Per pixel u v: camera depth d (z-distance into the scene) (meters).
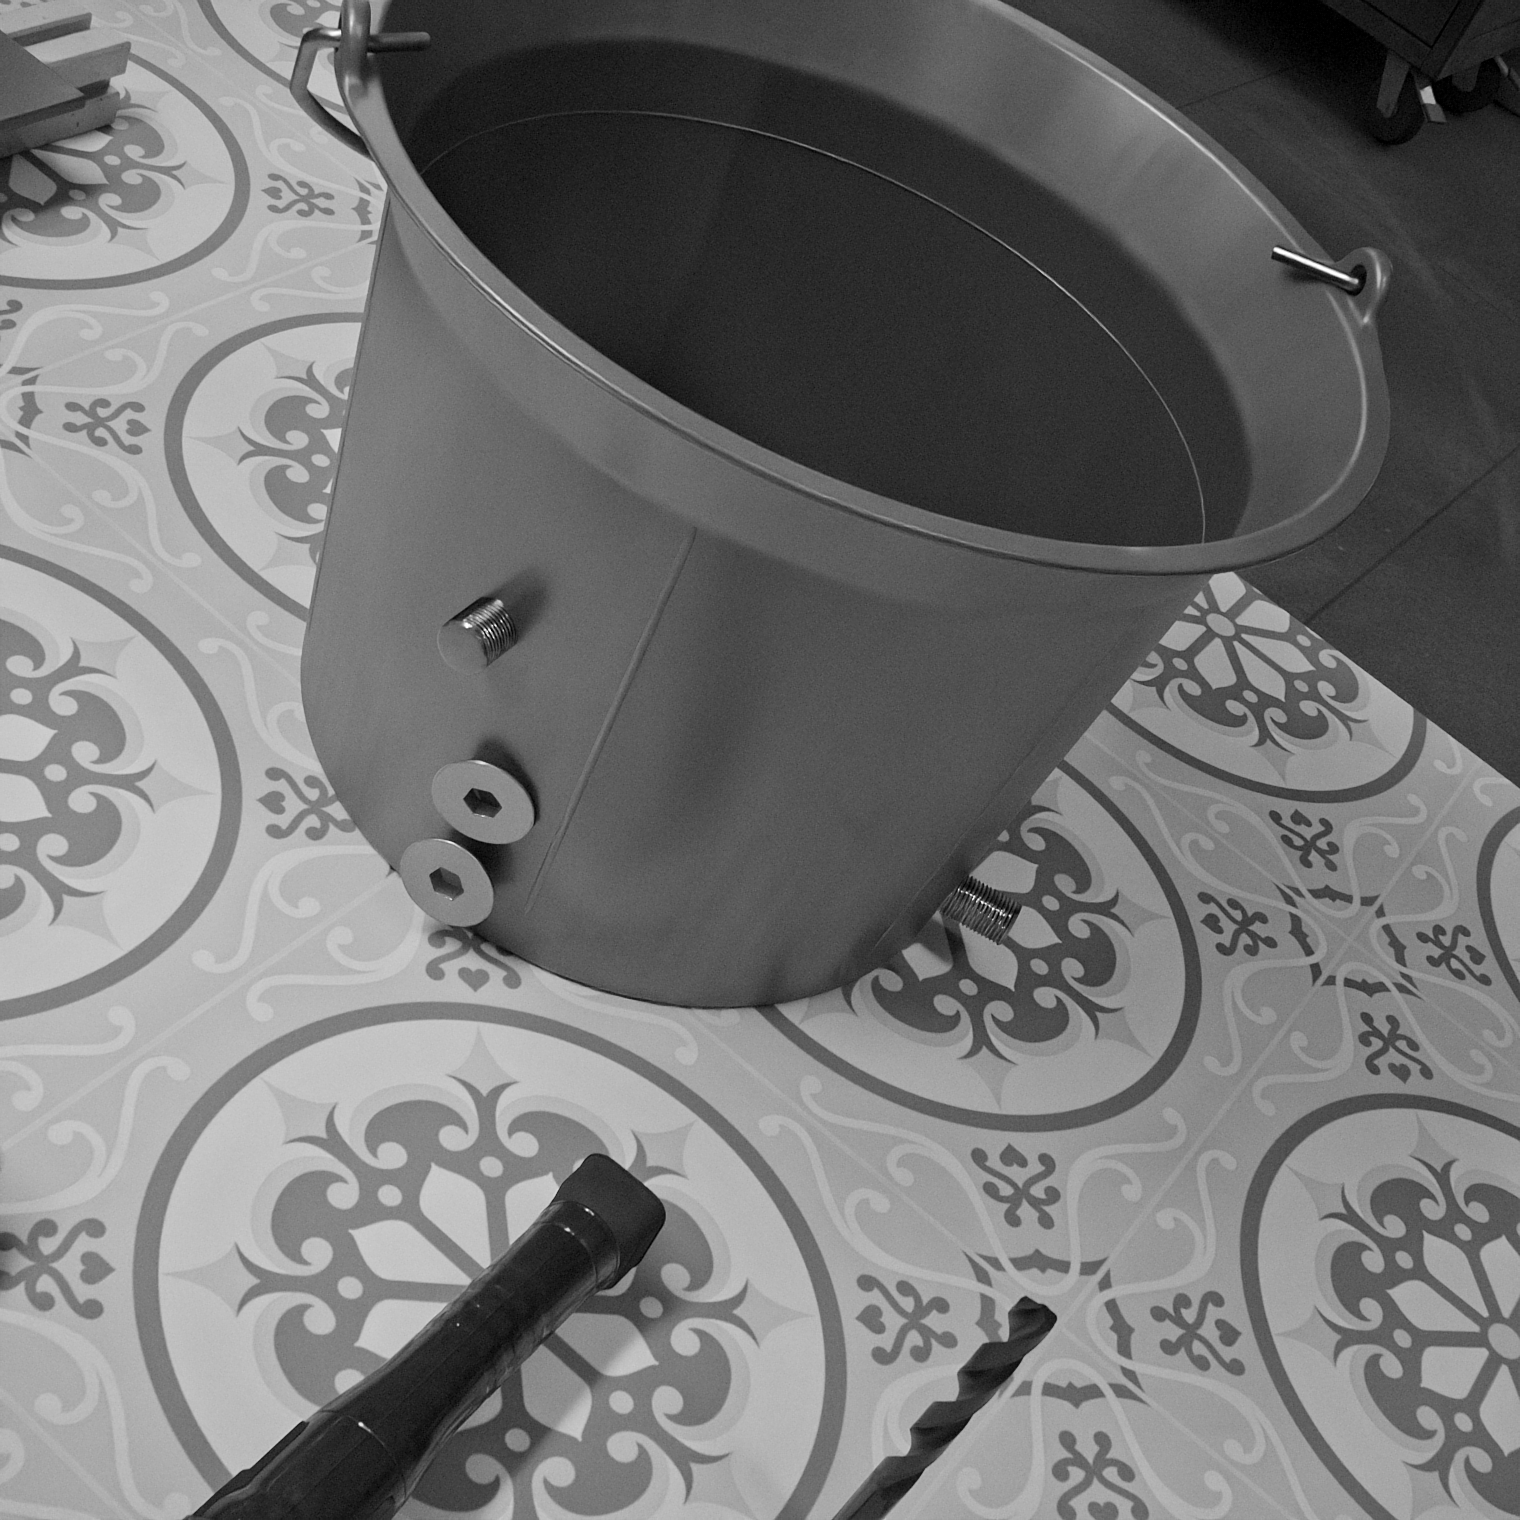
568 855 0.656
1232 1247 0.717
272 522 0.794
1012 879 0.801
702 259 0.797
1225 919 0.827
